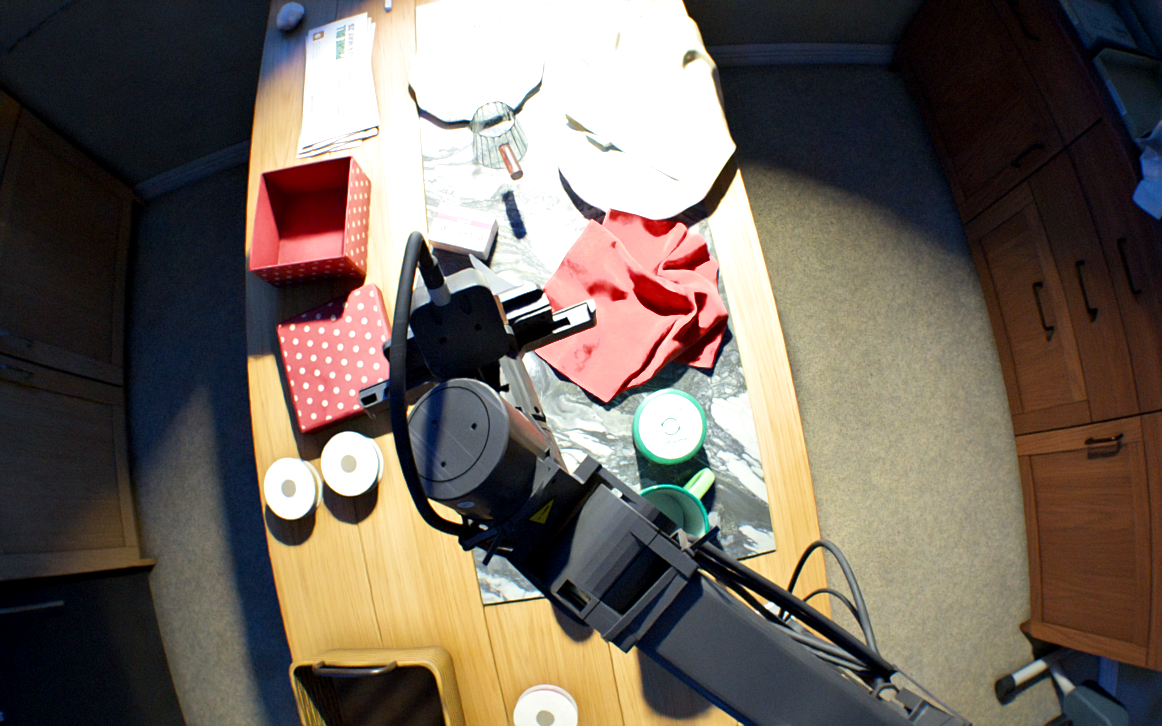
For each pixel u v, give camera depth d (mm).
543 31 834
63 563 980
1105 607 972
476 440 287
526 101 811
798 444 729
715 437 729
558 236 774
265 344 753
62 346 1135
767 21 1477
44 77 903
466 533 323
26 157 966
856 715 261
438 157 796
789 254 1559
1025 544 1409
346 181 776
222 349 1519
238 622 1383
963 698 1330
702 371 743
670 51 797
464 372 337
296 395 713
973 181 1394
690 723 667
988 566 1402
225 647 1368
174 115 1299
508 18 840
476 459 283
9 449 878
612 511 310
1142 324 851
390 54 834
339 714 653
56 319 1116
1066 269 1083
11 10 650
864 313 1531
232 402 1493
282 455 727
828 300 1537
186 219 1594
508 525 297
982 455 1460
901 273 1552
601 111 781
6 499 835
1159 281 780
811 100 1648
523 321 404
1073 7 849
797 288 1543
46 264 1079
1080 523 1102
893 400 1489
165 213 1600
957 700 1330
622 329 746
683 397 685
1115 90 795
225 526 1431
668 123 784
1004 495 1438
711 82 819
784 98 1648
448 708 586
